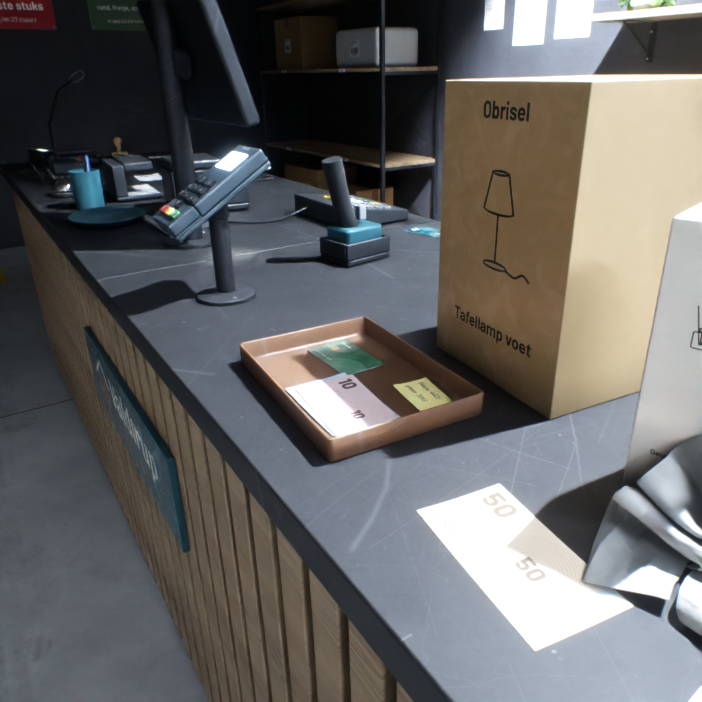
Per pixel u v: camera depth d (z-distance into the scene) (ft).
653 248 1.884
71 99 15.806
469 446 1.835
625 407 2.024
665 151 1.757
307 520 1.548
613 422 1.941
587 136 1.611
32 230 6.878
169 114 3.748
